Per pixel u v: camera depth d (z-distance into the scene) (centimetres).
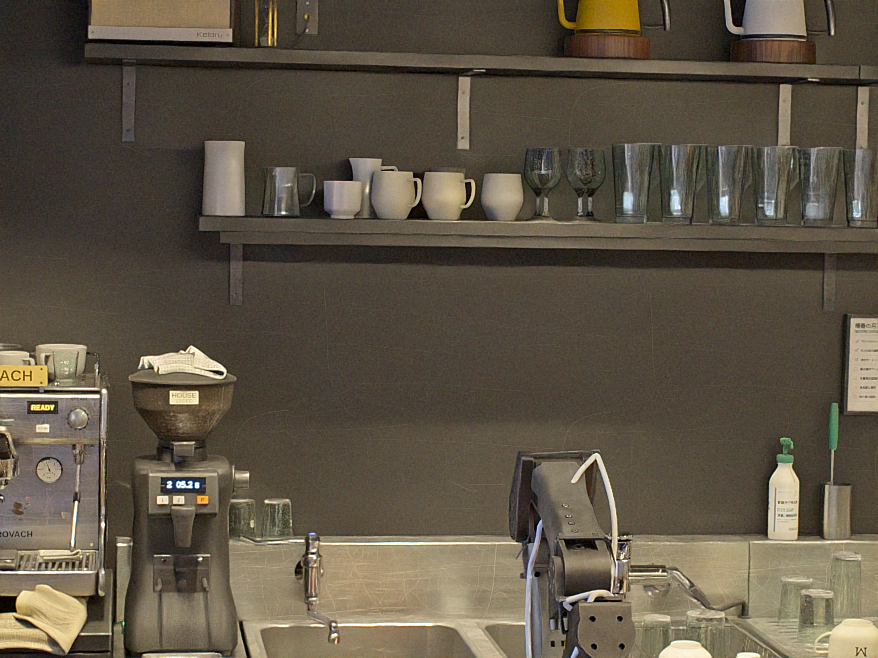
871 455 438.0
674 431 431.8
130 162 412.8
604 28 407.0
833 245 412.3
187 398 380.7
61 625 359.0
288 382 420.1
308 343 420.1
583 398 428.7
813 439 436.0
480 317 424.6
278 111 416.1
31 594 363.3
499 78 421.8
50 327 412.9
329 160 418.2
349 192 400.8
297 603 416.4
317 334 420.3
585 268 426.9
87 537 386.5
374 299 421.4
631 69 403.8
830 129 432.0
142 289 414.9
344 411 422.1
